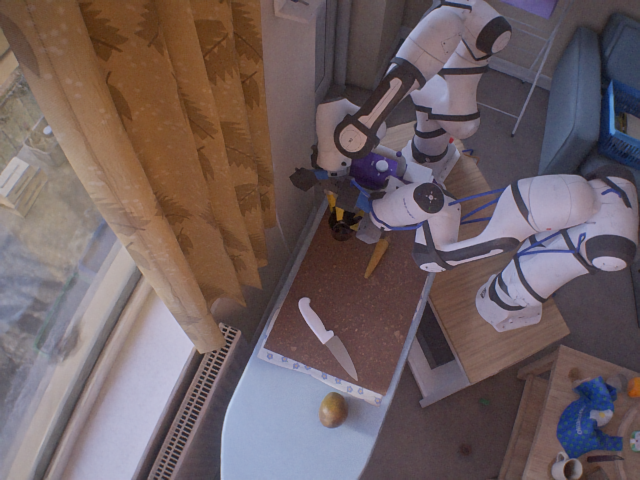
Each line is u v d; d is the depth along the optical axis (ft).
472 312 4.776
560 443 5.032
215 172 2.606
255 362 4.024
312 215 7.575
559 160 7.083
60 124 1.418
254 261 3.694
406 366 6.874
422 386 6.319
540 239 3.761
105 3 1.445
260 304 6.461
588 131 6.400
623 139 6.347
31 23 1.055
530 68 8.665
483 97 9.103
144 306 4.138
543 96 9.204
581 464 4.619
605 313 7.229
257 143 3.291
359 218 4.228
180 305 2.967
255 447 3.721
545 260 3.497
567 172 7.225
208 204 2.592
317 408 3.870
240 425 3.794
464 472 6.215
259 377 3.970
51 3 1.018
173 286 2.696
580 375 5.389
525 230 2.985
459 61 3.959
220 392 4.591
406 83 3.456
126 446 3.612
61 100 1.327
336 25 7.786
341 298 4.267
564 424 5.124
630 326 7.128
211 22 1.892
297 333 4.125
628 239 2.578
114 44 1.625
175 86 1.787
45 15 1.045
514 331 4.692
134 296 3.987
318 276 4.351
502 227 3.033
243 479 3.605
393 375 3.996
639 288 7.212
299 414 3.846
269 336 4.109
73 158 1.579
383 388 3.935
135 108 1.959
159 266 2.440
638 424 5.092
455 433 6.457
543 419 5.170
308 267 4.386
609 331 7.096
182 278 2.641
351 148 3.687
